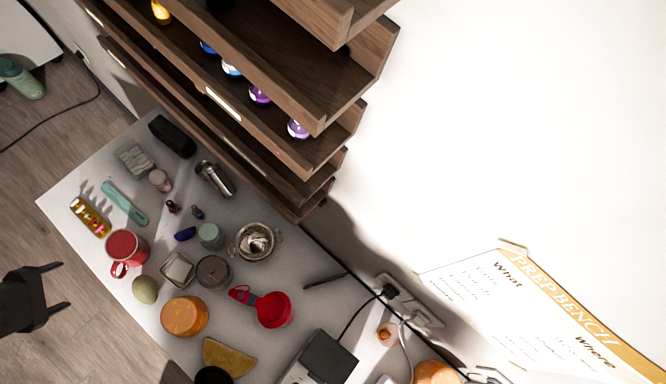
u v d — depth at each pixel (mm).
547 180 308
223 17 347
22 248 1581
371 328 941
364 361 909
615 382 453
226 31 322
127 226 937
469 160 359
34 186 1689
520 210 358
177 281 901
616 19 193
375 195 556
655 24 186
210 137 647
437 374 833
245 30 346
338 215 739
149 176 917
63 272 1575
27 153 1741
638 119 219
